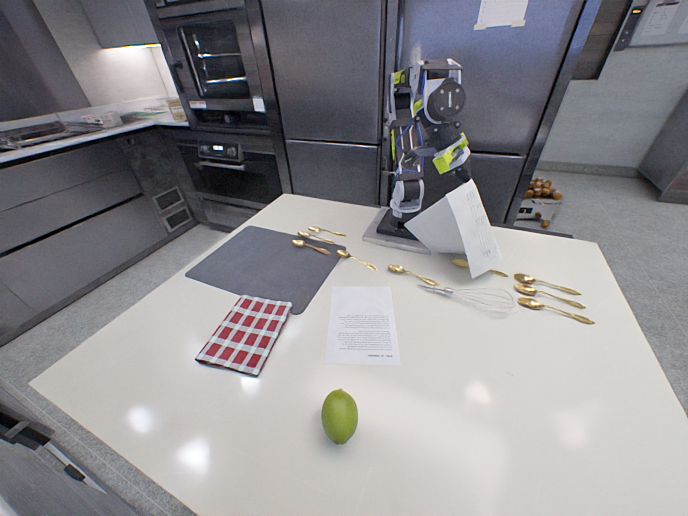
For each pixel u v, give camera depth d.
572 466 0.381
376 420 0.440
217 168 2.111
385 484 0.375
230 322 0.604
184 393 0.492
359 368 0.512
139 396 0.492
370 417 0.444
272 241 0.870
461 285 0.672
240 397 0.481
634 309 1.525
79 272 1.783
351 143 1.492
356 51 1.214
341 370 0.511
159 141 2.070
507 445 0.404
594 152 2.877
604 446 0.398
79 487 0.602
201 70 1.700
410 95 0.771
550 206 2.187
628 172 2.854
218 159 1.953
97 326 1.633
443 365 0.508
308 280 0.713
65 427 1.188
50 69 1.950
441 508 0.354
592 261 0.717
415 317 0.600
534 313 0.592
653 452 0.390
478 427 0.424
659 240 2.005
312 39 1.260
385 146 1.399
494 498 0.359
